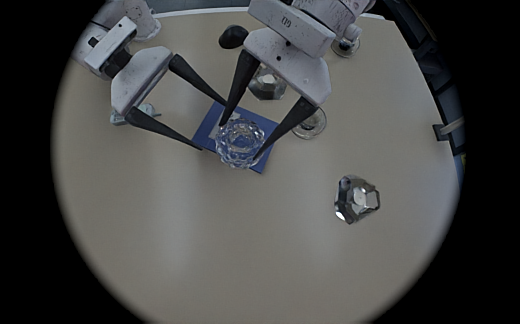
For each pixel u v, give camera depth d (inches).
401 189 19.02
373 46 25.83
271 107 21.53
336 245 17.03
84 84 21.71
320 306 15.19
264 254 16.58
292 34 6.44
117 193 17.63
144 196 17.71
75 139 19.21
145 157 18.98
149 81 11.72
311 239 17.16
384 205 18.41
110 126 19.93
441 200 18.72
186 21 25.73
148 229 16.74
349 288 15.75
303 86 8.93
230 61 23.45
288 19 6.25
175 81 22.16
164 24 25.45
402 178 19.43
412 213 18.19
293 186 18.71
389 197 18.70
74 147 18.89
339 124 21.21
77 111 20.39
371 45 25.86
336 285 15.84
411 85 23.86
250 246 16.76
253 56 10.36
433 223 17.84
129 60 10.88
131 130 19.88
